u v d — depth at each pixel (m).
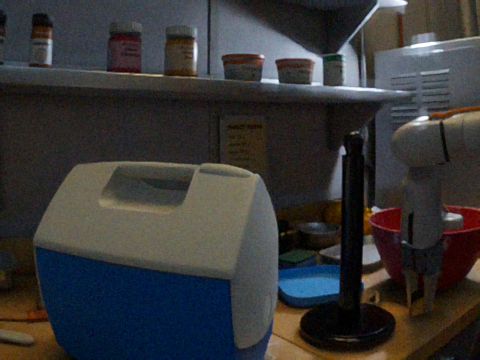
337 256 1.120
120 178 0.582
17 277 0.840
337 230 1.201
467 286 0.808
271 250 0.555
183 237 0.477
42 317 0.640
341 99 1.262
